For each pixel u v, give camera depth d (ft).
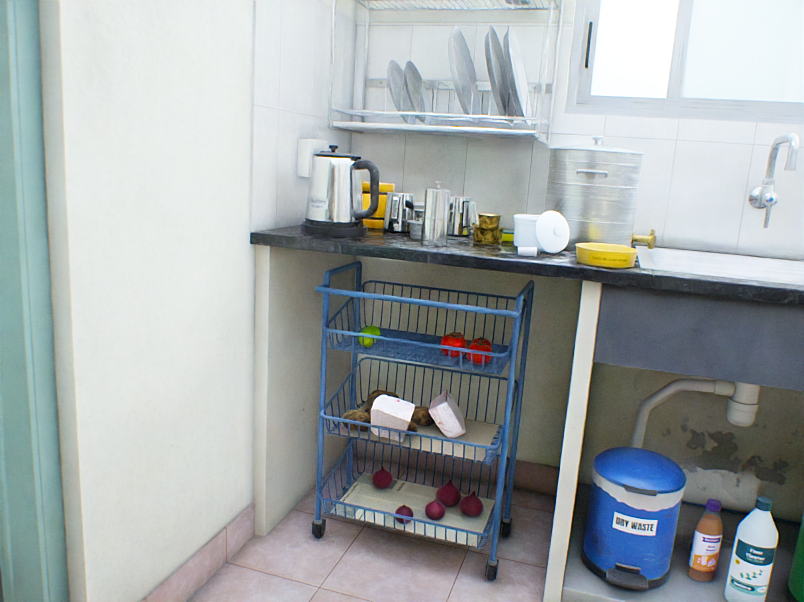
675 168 6.094
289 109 5.622
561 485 4.997
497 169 6.592
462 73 6.187
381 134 6.888
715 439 6.451
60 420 3.786
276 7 5.208
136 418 4.245
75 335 3.658
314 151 5.918
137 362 4.189
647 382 6.552
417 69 6.375
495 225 5.523
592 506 5.386
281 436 6.018
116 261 3.897
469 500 5.814
